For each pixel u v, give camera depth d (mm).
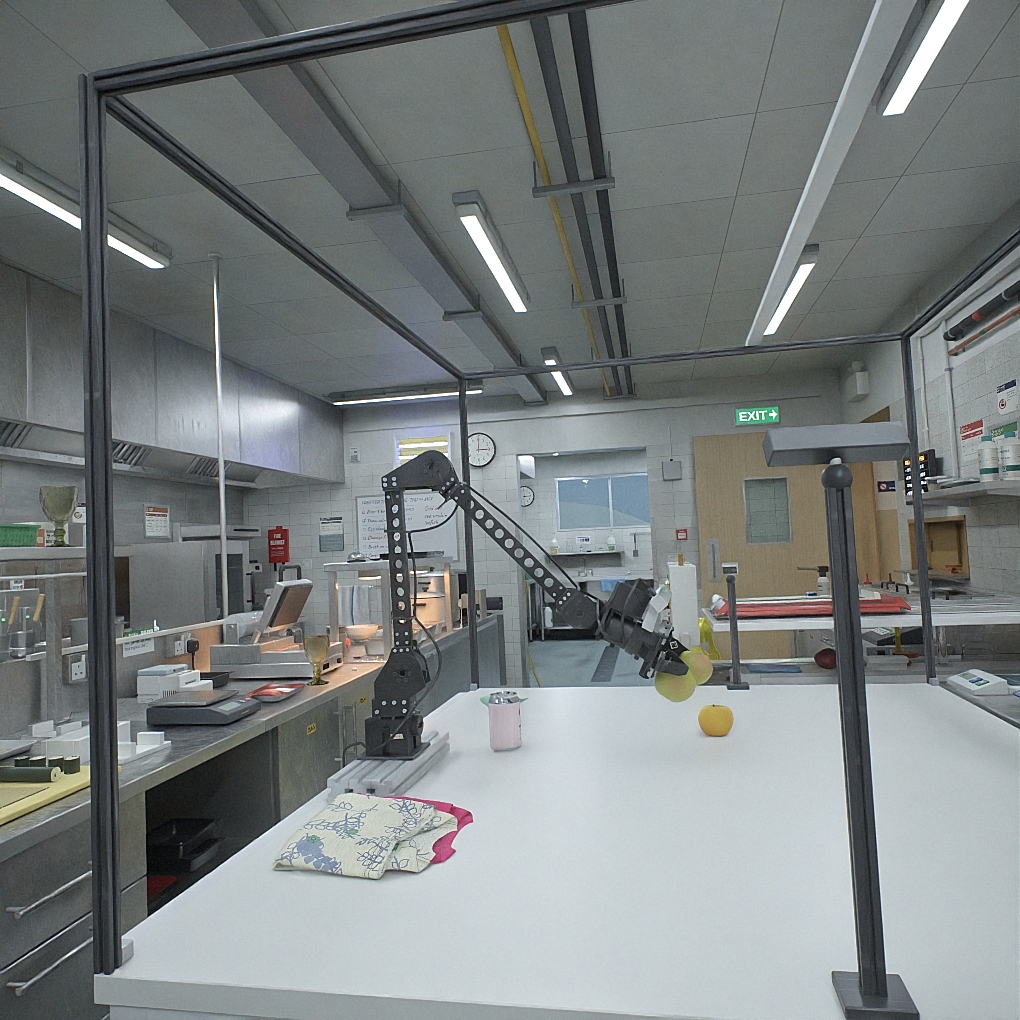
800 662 2983
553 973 774
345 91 2221
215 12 1741
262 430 5496
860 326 5034
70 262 3365
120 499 5483
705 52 2121
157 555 5359
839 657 712
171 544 5344
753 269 3863
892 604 2481
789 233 1439
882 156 2759
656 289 4099
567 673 7940
